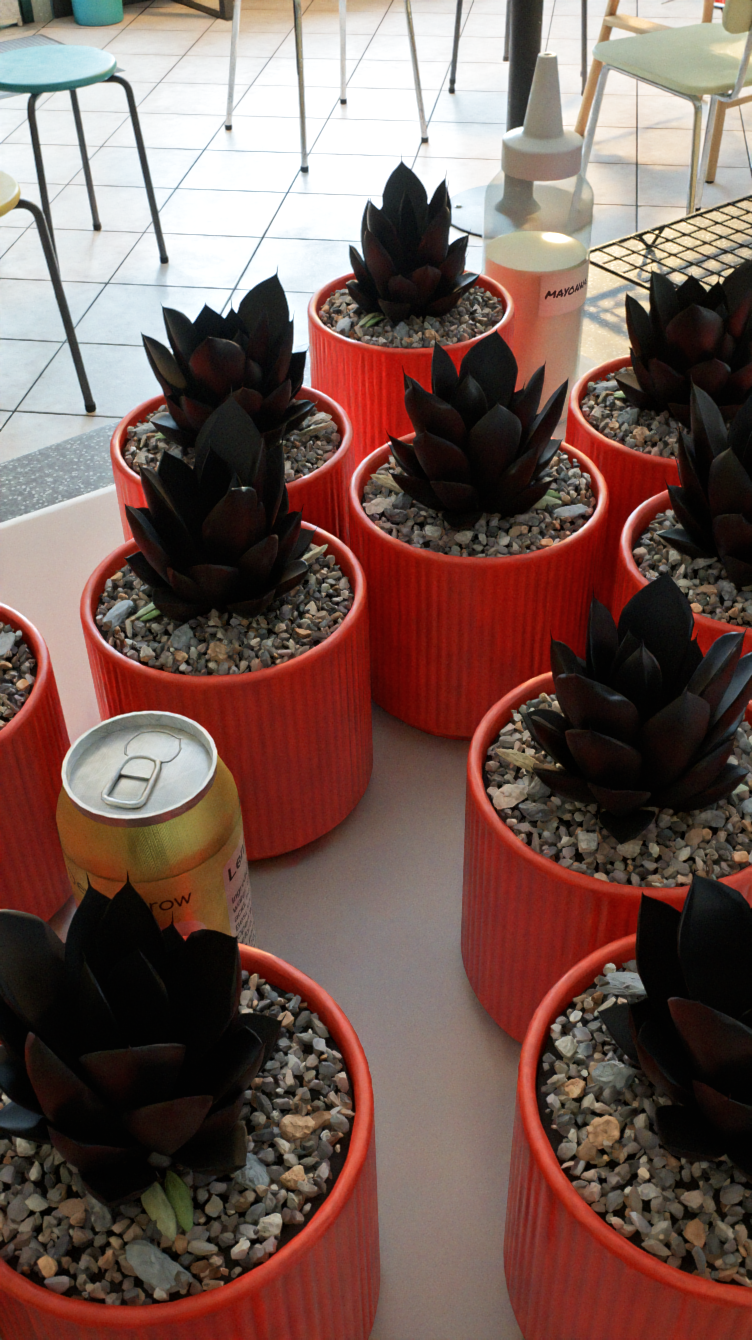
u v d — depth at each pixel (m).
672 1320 0.304
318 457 0.575
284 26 4.765
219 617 0.492
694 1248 0.301
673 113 3.949
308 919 0.504
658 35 2.973
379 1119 0.439
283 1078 0.344
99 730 0.391
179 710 0.466
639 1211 0.310
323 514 0.573
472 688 0.548
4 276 3.127
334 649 0.474
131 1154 0.316
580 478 0.565
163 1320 0.292
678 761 0.383
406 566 0.520
